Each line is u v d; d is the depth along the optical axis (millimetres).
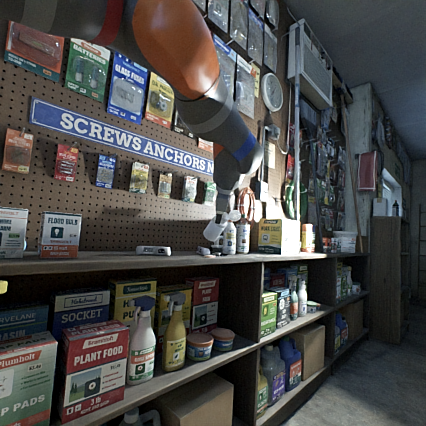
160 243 1107
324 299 1946
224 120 609
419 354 2330
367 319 2599
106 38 427
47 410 597
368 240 2622
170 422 879
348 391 1675
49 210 805
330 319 1901
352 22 2071
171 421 876
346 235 2289
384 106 3294
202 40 415
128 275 999
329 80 2227
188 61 423
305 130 2159
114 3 398
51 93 810
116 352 705
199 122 592
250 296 1214
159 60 425
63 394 624
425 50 2315
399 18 2006
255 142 692
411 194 5213
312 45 1964
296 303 1529
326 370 1806
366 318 2606
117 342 707
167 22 384
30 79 771
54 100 816
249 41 1588
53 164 814
